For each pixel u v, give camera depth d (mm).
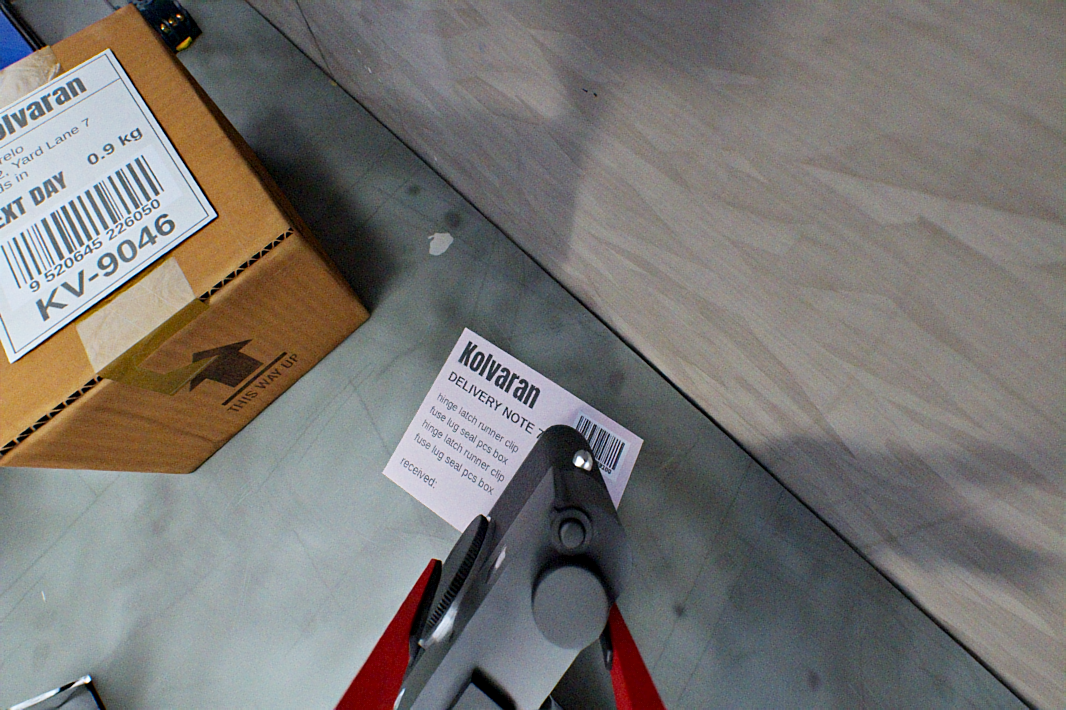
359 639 218
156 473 245
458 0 170
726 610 222
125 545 232
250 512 238
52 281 173
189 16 351
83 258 176
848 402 162
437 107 249
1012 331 103
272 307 206
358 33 260
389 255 293
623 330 269
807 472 220
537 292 283
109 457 192
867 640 218
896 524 193
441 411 256
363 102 340
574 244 239
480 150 246
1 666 214
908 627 220
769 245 139
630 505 239
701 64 115
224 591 225
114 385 169
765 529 235
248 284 186
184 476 244
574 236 232
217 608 222
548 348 270
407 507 239
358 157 321
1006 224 89
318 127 330
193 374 196
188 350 185
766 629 220
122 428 186
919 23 79
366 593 225
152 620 221
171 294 172
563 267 271
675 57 119
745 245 146
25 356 164
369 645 217
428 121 272
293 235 188
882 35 84
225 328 193
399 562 230
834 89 96
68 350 165
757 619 221
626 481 243
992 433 125
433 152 302
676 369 251
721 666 214
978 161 86
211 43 361
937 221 98
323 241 296
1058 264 88
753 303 163
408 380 263
